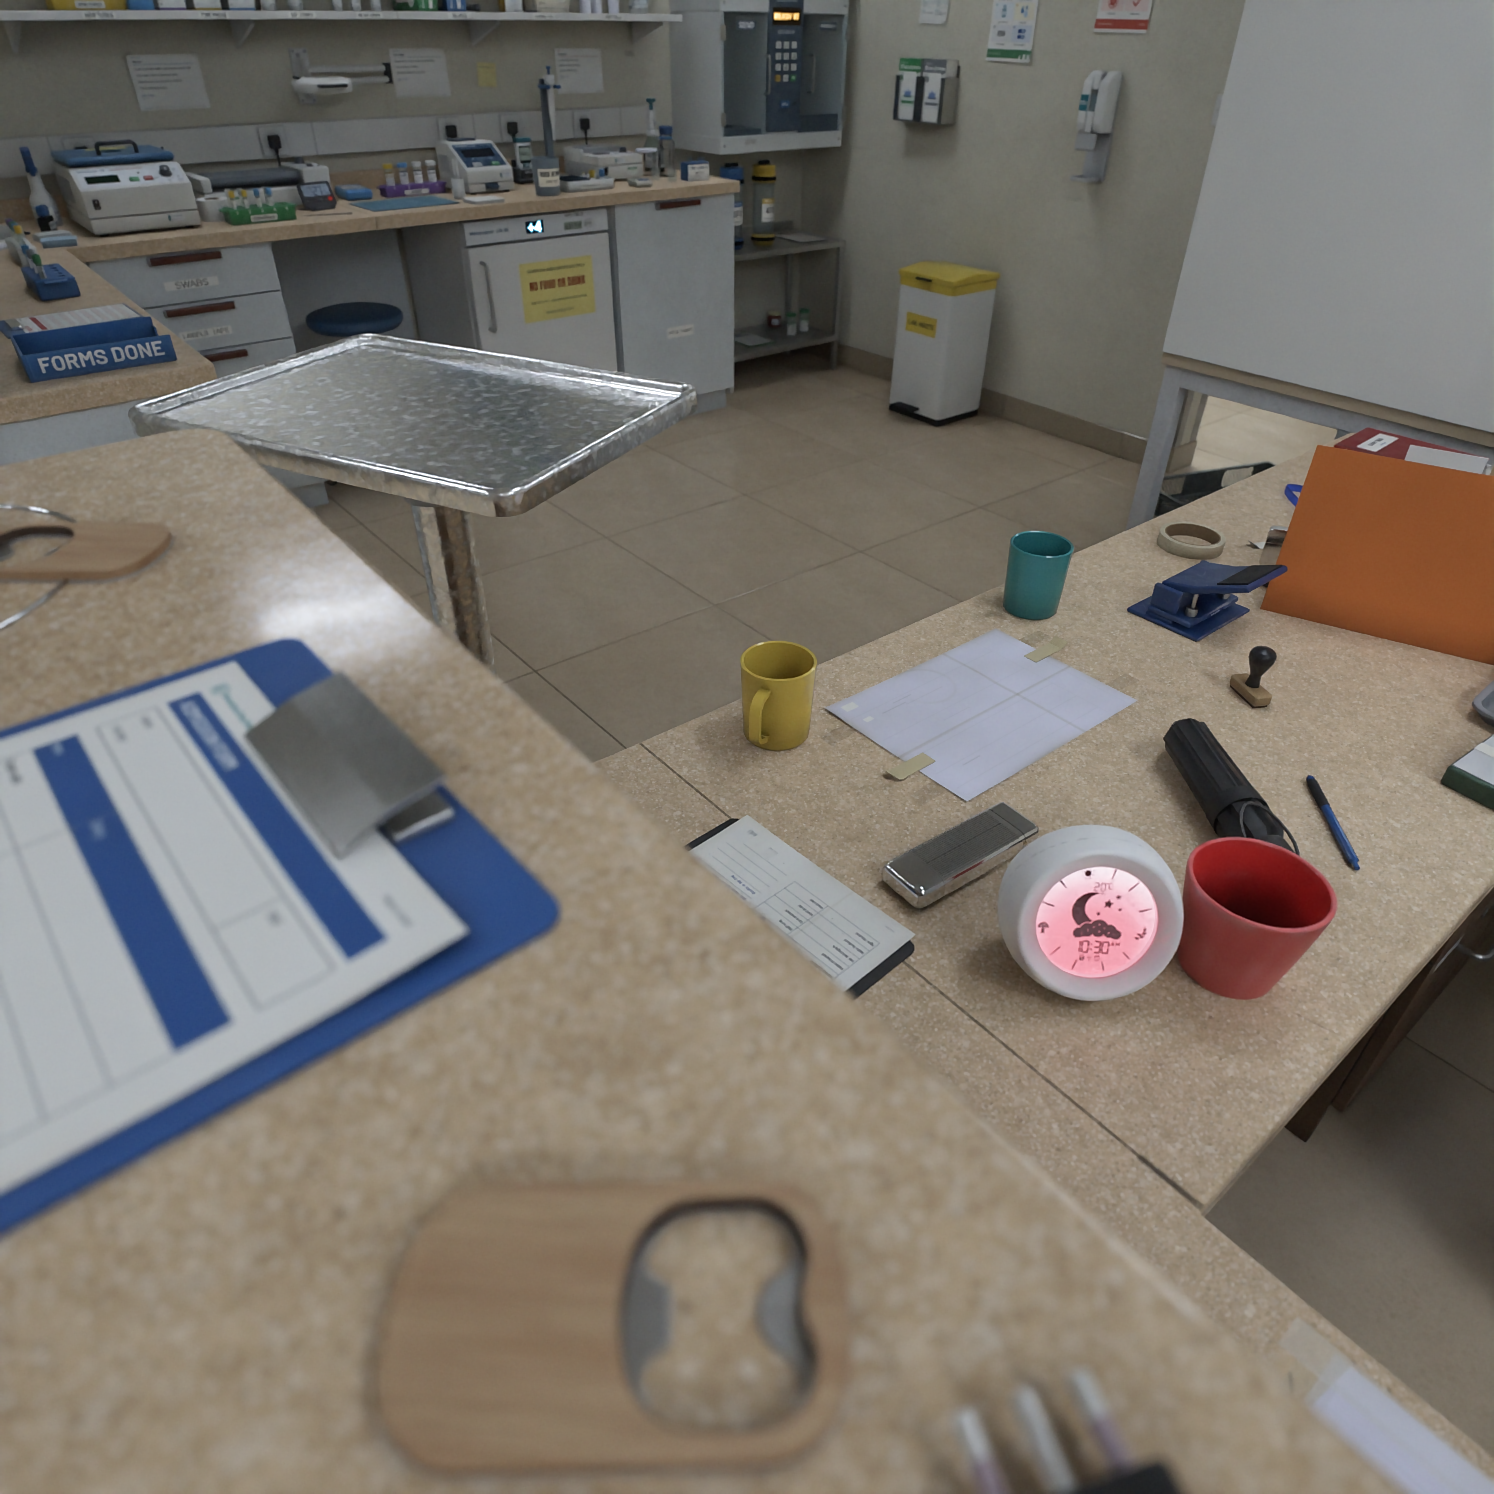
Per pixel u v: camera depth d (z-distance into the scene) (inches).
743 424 167.34
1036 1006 31.04
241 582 19.51
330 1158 9.73
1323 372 79.24
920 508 139.61
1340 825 38.22
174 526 21.60
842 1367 8.05
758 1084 10.48
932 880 34.11
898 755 41.44
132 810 13.69
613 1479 7.61
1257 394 84.36
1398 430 77.31
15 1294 8.62
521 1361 8.05
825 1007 11.31
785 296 196.58
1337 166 73.10
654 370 159.45
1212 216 81.03
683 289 155.81
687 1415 7.97
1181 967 32.38
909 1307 8.67
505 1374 7.97
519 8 137.01
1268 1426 7.93
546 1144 9.89
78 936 11.82
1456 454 44.43
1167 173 135.62
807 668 41.55
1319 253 76.21
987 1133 10.05
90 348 67.24
